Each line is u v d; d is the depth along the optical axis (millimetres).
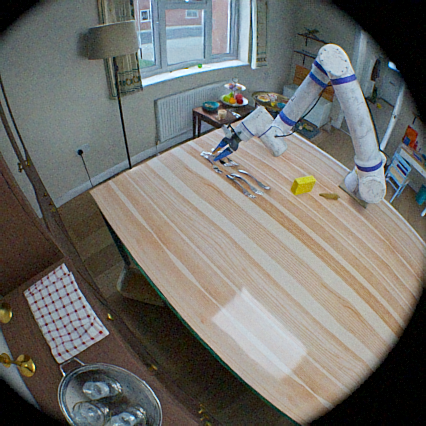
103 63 1533
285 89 3148
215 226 965
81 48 1314
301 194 1075
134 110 2053
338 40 2110
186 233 945
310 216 983
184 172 1184
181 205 1042
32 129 1475
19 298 660
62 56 1258
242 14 2041
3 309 595
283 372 555
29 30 906
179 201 1058
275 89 3318
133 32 1166
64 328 605
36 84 1265
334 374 500
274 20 2232
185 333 1357
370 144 711
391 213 968
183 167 1210
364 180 807
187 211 1019
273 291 765
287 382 525
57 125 1622
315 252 858
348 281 749
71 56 1309
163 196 1079
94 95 1684
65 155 1850
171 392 666
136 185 1131
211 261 860
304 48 2718
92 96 1678
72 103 1594
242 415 917
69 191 2097
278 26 2356
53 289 697
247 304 741
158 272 834
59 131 1669
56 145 1726
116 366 527
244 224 967
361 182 827
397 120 2031
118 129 2074
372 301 663
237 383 1095
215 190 1098
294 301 730
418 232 1692
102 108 1818
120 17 1238
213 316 719
